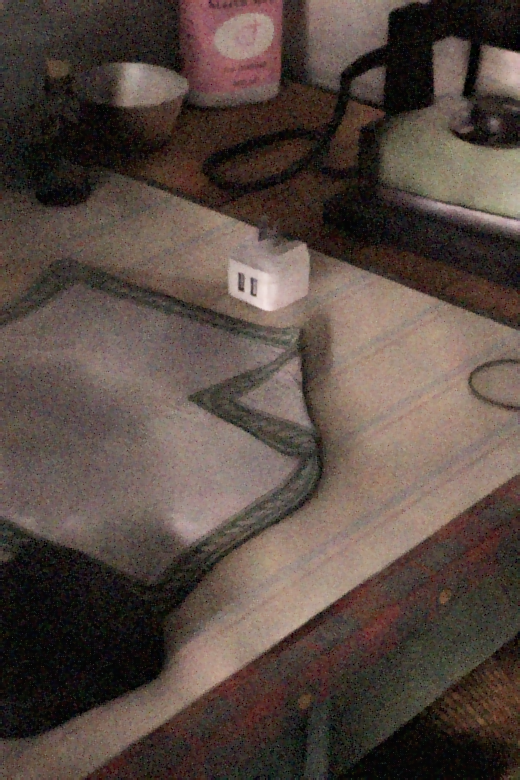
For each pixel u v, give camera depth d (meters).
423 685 1.091
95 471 1.058
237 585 0.976
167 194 1.395
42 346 1.182
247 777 1.004
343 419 1.125
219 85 1.558
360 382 1.165
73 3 1.523
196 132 1.526
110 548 0.996
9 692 0.856
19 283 1.260
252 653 0.927
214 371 1.166
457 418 1.132
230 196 1.421
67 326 1.208
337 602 0.970
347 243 1.359
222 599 0.965
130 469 1.065
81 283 1.254
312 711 1.023
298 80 1.665
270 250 1.237
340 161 1.488
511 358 1.200
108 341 1.192
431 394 1.156
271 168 1.470
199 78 1.554
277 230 1.237
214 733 0.879
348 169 1.455
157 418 1.114
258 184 1.400
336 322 1.232
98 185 1.403
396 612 0.976
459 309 1.255
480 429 1.122
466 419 1.132
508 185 1.321
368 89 1.618
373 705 1.051
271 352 1.186
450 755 1.641
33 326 1.205
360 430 1.115
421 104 1.378
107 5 1.554
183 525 1.018
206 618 0.950
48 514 1.018
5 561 0.943
